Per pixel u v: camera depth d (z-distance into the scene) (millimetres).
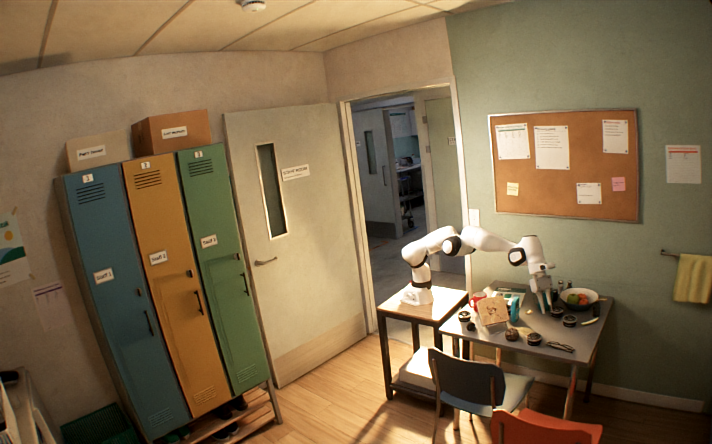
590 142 1952
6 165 1627
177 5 1501
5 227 1647
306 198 3004
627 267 1959
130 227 1788
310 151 2996
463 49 2348
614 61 1730
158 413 1888
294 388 2943
